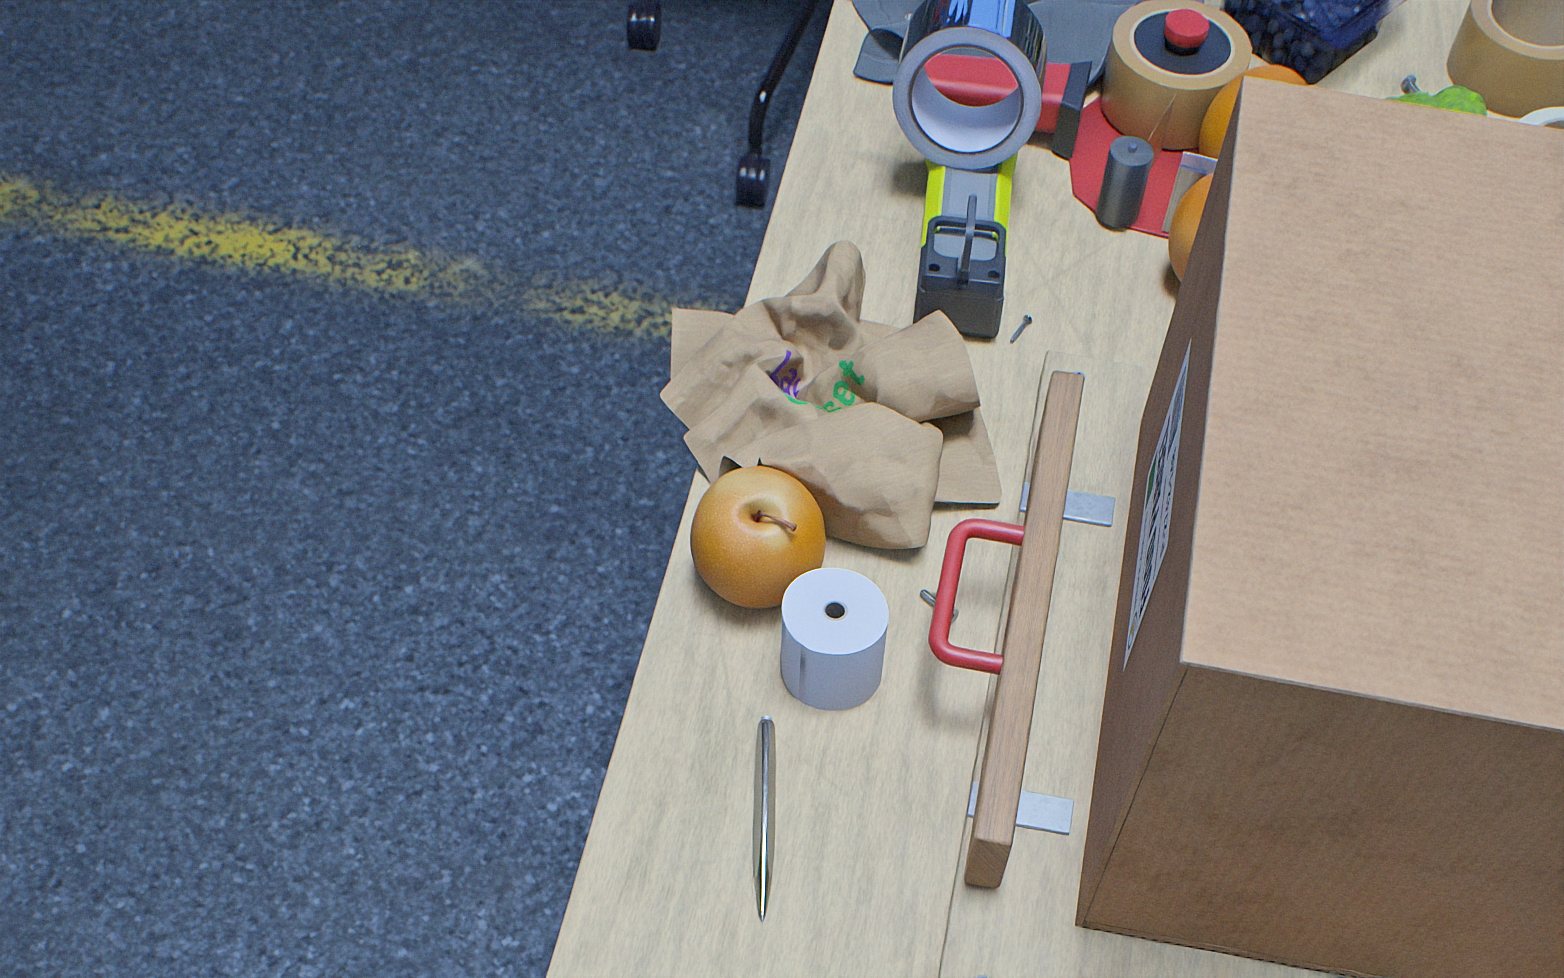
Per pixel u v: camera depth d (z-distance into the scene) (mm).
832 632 926
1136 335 1127
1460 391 748
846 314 1040
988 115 1134
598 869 913
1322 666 672
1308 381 745
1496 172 818
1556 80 1229
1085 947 889
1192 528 707
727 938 898
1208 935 875
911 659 991
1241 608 683
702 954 893
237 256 2184
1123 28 1189
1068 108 1167
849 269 1058
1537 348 763
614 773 942
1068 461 971
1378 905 815
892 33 1226
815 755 956
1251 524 704
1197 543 698
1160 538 819
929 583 1018
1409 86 1256
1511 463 729
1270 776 731
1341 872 793
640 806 933
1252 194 800
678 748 952
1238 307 764
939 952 902
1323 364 750
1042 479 963
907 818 940
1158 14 1200
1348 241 789
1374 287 775
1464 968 857
